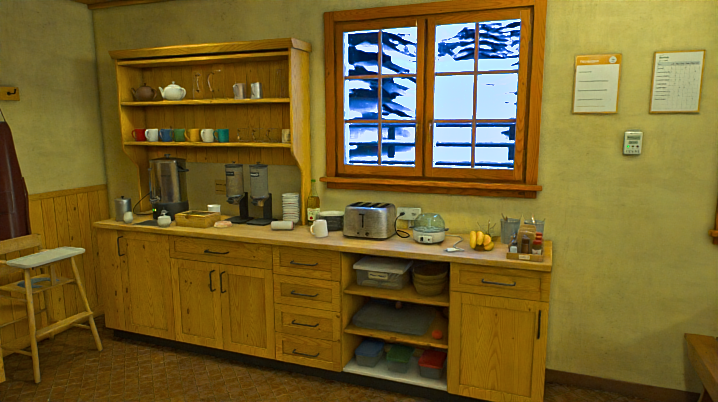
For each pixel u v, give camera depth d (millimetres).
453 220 3136
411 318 3048
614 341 2900
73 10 3787
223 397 2915
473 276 2619
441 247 2783
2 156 3286
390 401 2865
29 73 3495
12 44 3375
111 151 4085
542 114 2852
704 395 2497
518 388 2624
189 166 3820
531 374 2587
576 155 2821
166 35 3711
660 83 2610
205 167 3767
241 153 3616
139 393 2966
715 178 2597
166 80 3758
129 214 3482
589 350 2959
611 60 2675
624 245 2802
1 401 2887
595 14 2680
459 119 3012
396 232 3019
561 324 2994
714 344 2568
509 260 2519
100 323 3995
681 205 2671
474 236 2718
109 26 3893
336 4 3196
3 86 3312
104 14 3892
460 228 3128
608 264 2848
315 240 2961
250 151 3586
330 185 3377
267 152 3536
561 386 3016
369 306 3248
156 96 3816
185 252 3302
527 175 2905
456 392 2746
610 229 2816
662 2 2562
